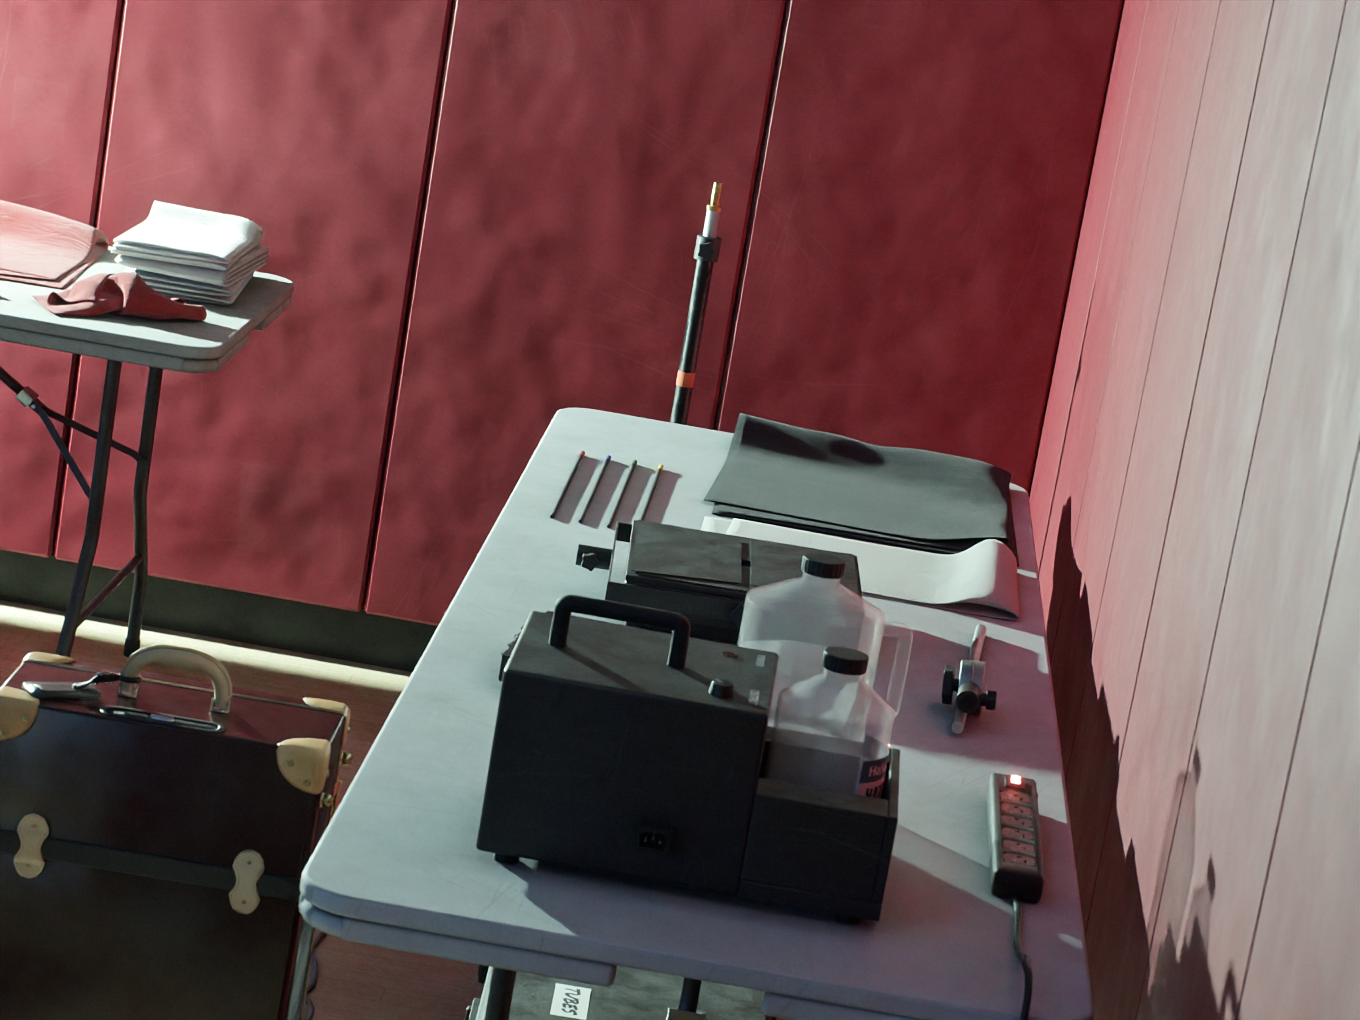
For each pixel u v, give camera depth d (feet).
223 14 20.841
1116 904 12.597
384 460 21.437
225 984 12.978
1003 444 21.104
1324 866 8.323
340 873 10.977
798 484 17.508
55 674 13.165
